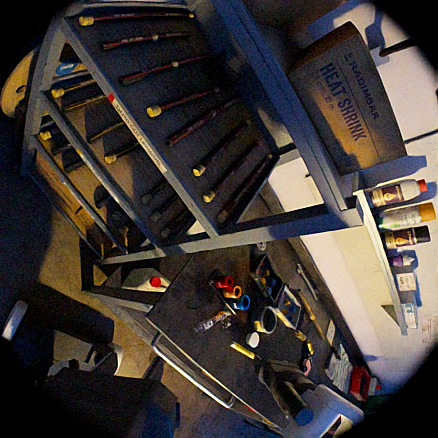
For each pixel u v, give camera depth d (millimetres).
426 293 905
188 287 650
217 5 262
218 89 680
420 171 666
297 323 1019
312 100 319
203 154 591
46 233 1128
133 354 1291
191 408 1448
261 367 512
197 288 671
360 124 314
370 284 1042
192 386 1504
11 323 780
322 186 345
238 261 828
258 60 283
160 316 568
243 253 859
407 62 530
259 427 1559
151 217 738
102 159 674
